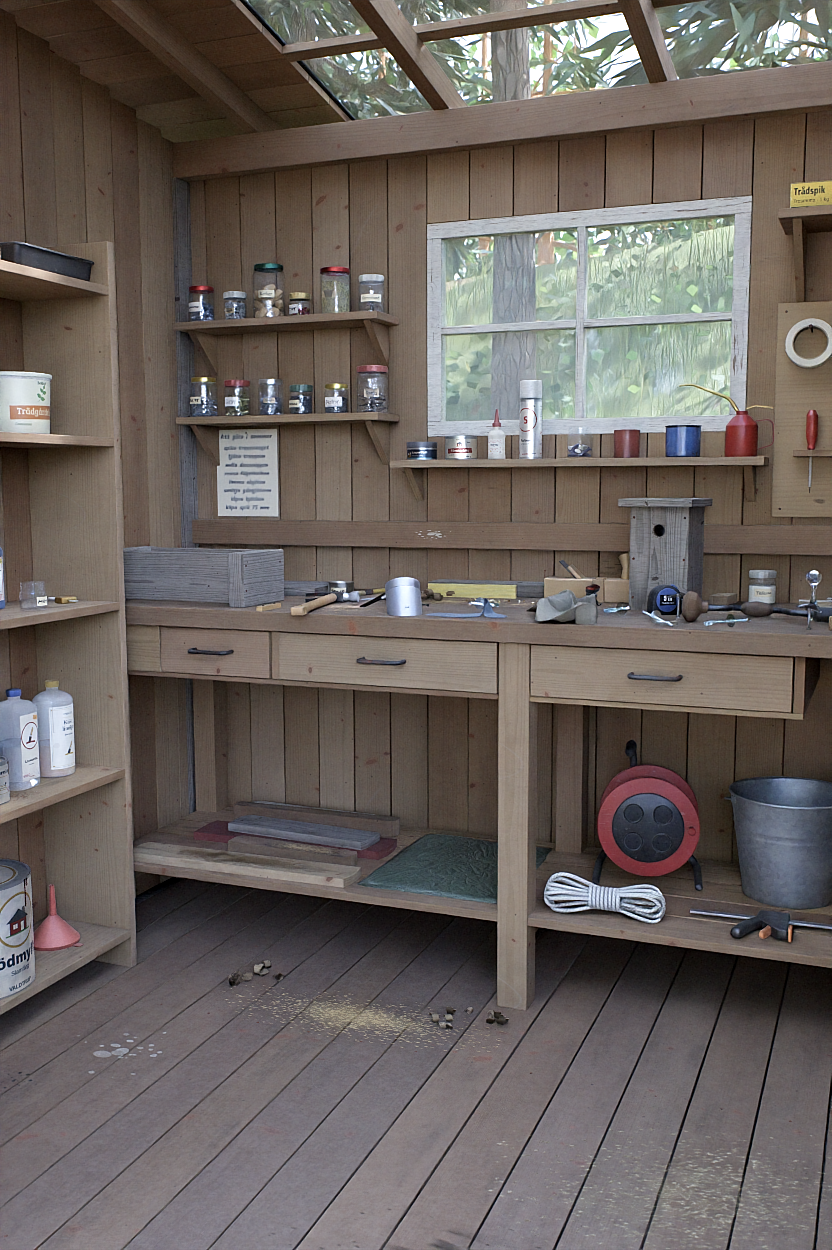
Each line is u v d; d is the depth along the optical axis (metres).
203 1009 2.670
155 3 2.772
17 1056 2.452
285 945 3.038
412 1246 1.839
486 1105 2.255
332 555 3.382
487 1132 2.162
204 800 3.489
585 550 3.065
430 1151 2.099
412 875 2.885
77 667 2.857
